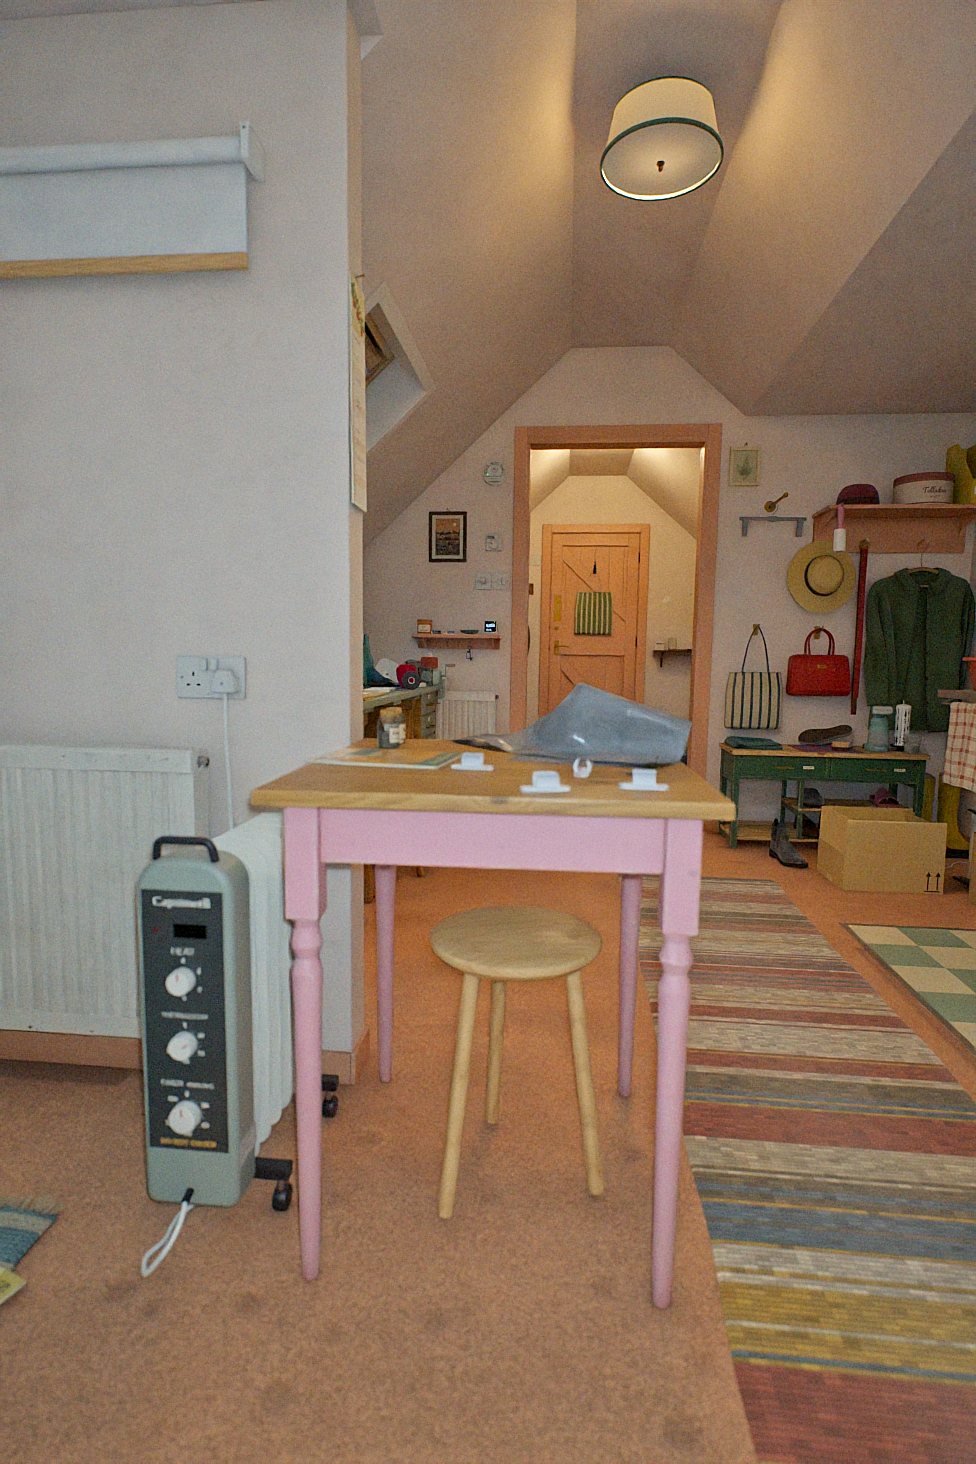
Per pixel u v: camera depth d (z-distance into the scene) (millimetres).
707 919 2702
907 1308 1090
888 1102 1598
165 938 1121
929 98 1747
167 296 1511
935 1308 1091
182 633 1582
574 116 2226
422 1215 1262
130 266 1464
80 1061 1702
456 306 2646
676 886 1008
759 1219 1259
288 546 1539
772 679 3914
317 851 1043
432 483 4046
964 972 2280
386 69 1586
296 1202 1287
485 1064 1731
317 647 1555
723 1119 1530
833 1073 1707
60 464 1570
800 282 2645
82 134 1494
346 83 1435
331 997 1634
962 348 2978
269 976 1321
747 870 3352
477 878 3170
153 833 1529
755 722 3936
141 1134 1462
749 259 2758
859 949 2454
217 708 1591
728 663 3988
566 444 3966
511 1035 1864
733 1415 936
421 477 3844
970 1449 896
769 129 2185
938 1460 883
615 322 3593
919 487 3573
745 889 3061
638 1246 1203
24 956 1587
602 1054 1782
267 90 1450
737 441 3867
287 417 1512
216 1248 1186
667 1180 1061
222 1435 903
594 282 3212
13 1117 1509
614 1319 1069
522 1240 1211
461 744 1546
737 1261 1170
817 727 3977
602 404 3915
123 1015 1583
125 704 1611
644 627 6726
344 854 1054
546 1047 1810
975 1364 1005
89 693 1617
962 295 2548
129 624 1591
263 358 1504
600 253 2980
